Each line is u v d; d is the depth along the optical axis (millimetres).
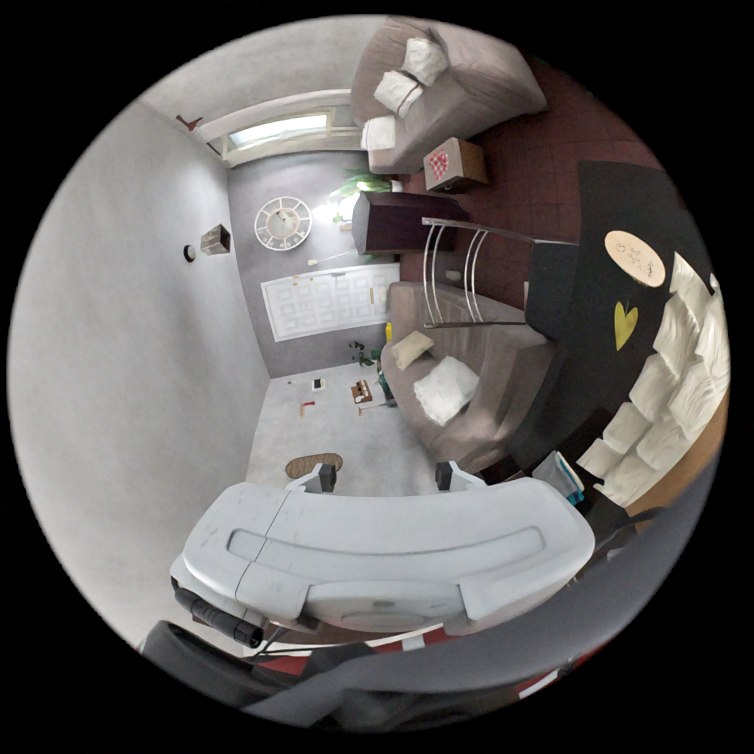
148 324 775
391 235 1317
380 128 900
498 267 1125
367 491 1631
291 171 1726
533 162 438
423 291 1462
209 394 1481
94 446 277
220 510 73
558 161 298
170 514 622
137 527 342
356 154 1749
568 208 436
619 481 142
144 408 697
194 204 1025
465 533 64
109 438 387
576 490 246
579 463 259
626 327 143
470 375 1080
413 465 1823
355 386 3003
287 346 3153
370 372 3312
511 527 59
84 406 261
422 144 805
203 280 1457
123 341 560
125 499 356
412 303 1687
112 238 302
